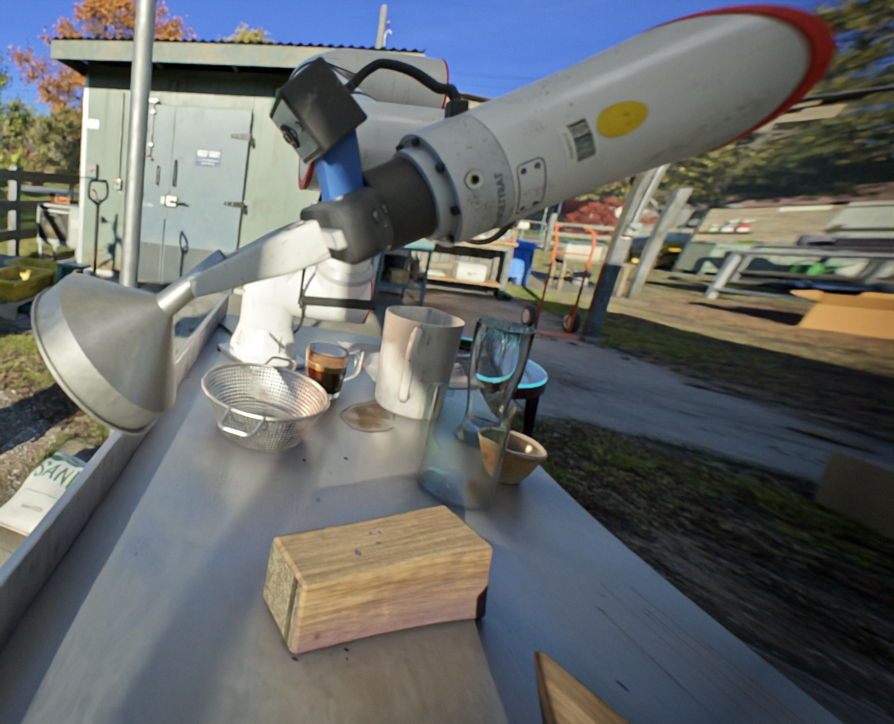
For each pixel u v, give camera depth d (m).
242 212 5.266
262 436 0.629
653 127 0.251
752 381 4.087
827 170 27.446
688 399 3.483
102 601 0.392
